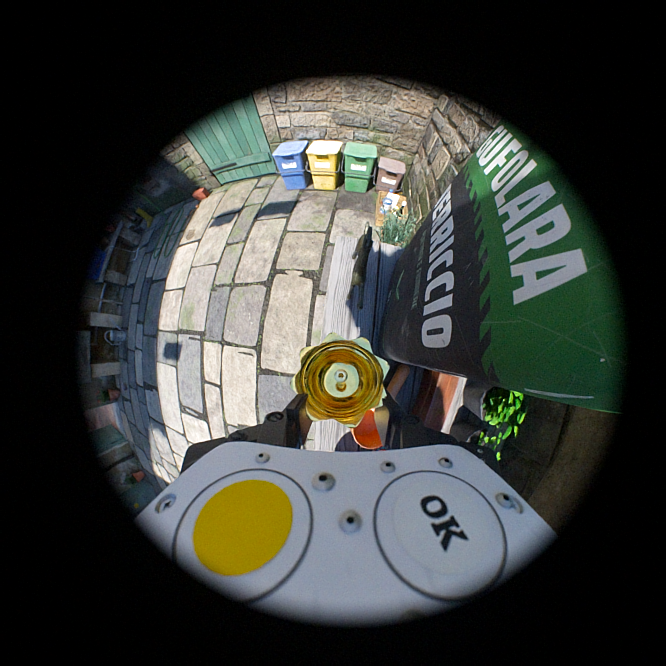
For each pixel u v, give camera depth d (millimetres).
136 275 803
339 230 1103
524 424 217
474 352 66
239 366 1063
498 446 254
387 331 230
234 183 938
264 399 1090
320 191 1066
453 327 83
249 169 820
